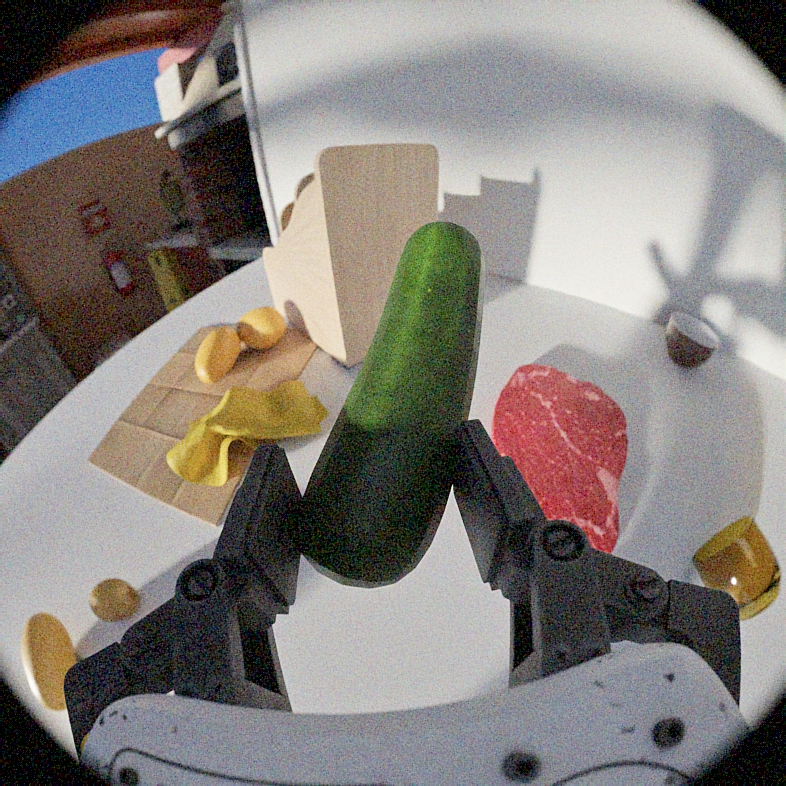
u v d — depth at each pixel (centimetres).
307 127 58.7
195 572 5.1
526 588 5.5
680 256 41.2
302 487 31.2
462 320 10.6
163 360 50.3
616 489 26.5
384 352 10.2
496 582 6.8
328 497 7.9
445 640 20.0
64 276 135.9
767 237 27.2
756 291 34.1
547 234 54.0
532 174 47.3
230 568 5.4
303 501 8.5
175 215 203.2
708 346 35.3
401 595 23.1
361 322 40.9
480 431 8.2
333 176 26.9
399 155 30.1
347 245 33.0
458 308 10.7
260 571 5.7
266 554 6.1
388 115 50.3
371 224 33.5
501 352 45.8
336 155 25.7
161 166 170.1
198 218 137.6
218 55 68.7
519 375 39.6
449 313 10.5
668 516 24.7
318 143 61.1
